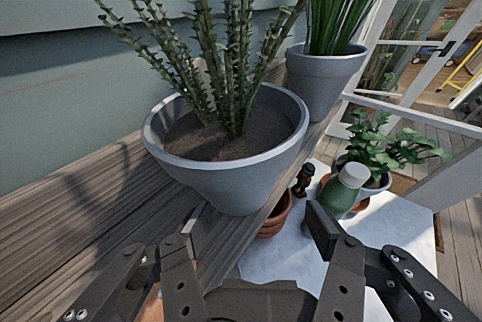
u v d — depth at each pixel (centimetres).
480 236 113.7
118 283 6.0
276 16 31.5
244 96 9.6
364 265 6.4
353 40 48.8
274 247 39.1
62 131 13.9
